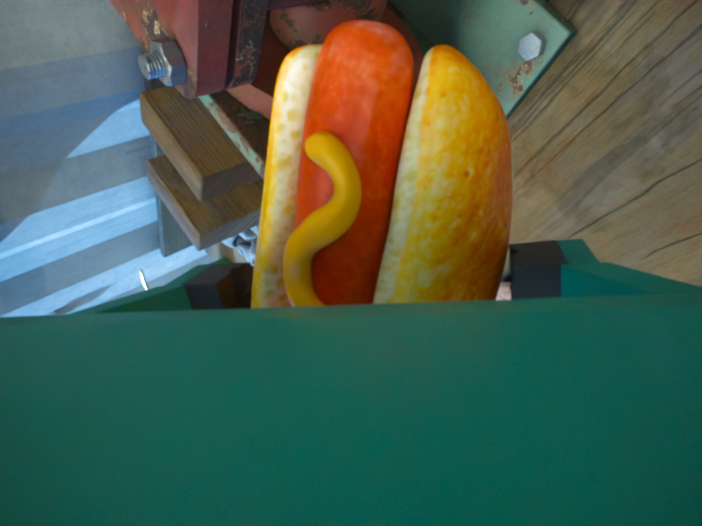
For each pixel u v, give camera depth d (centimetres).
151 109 43.6
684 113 26.4
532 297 8.3
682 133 26.9
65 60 56.7
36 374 5.1
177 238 102.6
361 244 8.0
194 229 50.0
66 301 99.9
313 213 7.5
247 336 5.2
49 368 5.2
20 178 69.9
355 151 7.4
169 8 17.5
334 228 7.4
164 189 51.7
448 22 33.9
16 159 67.4
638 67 27.1
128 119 74.7
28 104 58.3
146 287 86.6
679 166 27.8
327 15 24.2
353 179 7.2
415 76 29.5
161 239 99.8
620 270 7.2
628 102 28.3
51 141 68.7
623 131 29.3
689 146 27.0
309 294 8.2
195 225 50.1
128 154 79.6
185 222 51.3
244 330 5.3
